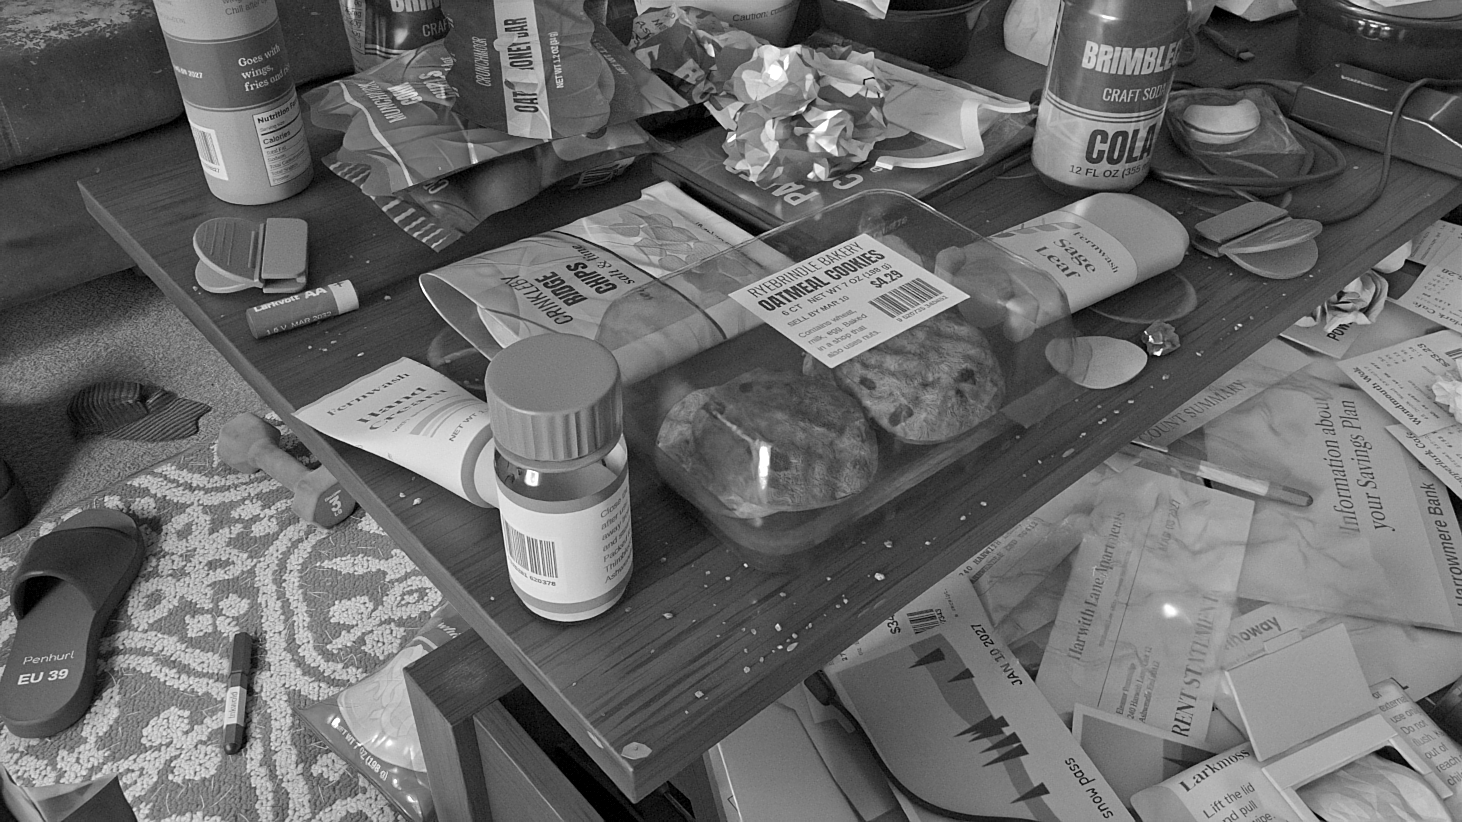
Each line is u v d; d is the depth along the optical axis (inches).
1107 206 24.54
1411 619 28.77
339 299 22.78
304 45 58.88
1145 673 27.45
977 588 29.70
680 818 26.68
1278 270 24.62
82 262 57.64
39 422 57.76
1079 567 29.67
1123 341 22.60
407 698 42.51
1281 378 35.10
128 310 64.81
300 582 50.01
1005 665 27.30
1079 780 25.02
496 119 23.94
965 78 31.76
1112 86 24.95
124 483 54.04
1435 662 28.19
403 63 25.24
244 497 53.78
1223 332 23.27
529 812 23.59
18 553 50.73
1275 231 25.12
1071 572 30.47
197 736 44.30
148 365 61.25
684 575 18.20
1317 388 34.99
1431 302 37.56
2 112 51.66
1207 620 28.53
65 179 55.37
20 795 29.98
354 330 22.76
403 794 40.85
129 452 56.27
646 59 27.93
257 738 44.27
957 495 19.65
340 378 21.65
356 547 51.60
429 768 26.51
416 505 19.23
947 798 24.97
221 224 24.15
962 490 19.75
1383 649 28.39
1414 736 24.75
